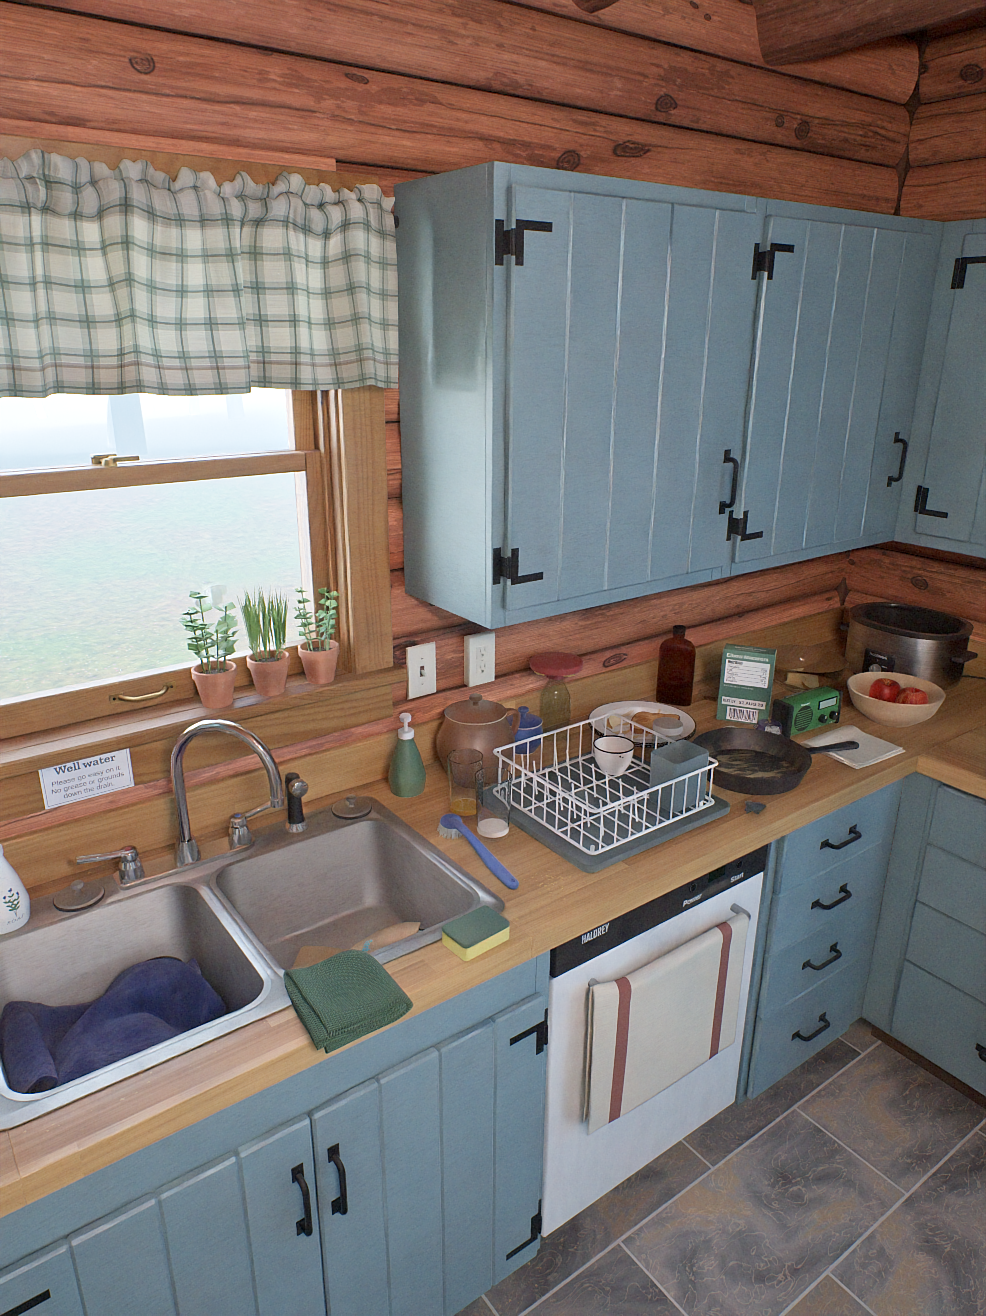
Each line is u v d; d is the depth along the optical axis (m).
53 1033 1.468
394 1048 1.419
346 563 1.804
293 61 1.510
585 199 1.509
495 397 1.538
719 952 1.817
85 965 1.534
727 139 2.124
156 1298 1.249
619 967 1.722
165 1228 1.225
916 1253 1.924
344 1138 1.379
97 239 1.330
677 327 1.712
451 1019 1.479
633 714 2.298
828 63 2.225
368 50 1.573
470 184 1.470
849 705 2.393
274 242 1.456
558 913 1.531
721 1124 2.235
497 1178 1.640
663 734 1.997
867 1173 2.107
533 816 1.787
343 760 1.912
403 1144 1.463
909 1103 2.299
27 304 1.288
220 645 1.672
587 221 1.523
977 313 2.112
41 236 1.294
